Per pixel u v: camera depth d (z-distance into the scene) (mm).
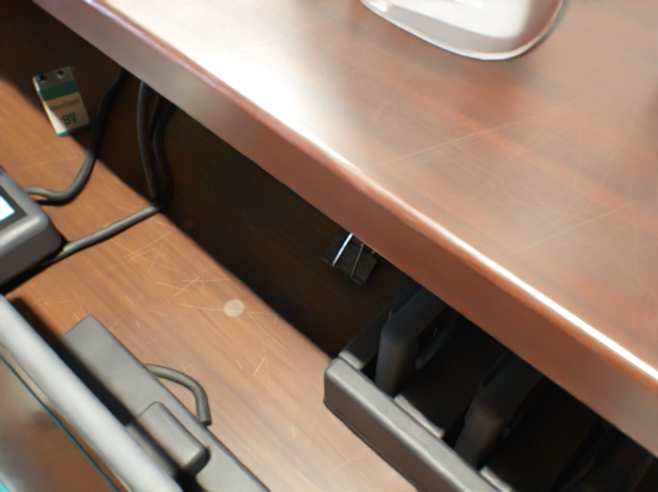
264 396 366
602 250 166
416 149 189
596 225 171
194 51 218
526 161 185
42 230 396
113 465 163
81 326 381
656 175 181
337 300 402
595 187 179
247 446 349
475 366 325
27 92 523
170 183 441
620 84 204
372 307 399
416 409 312
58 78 462
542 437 303
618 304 157
